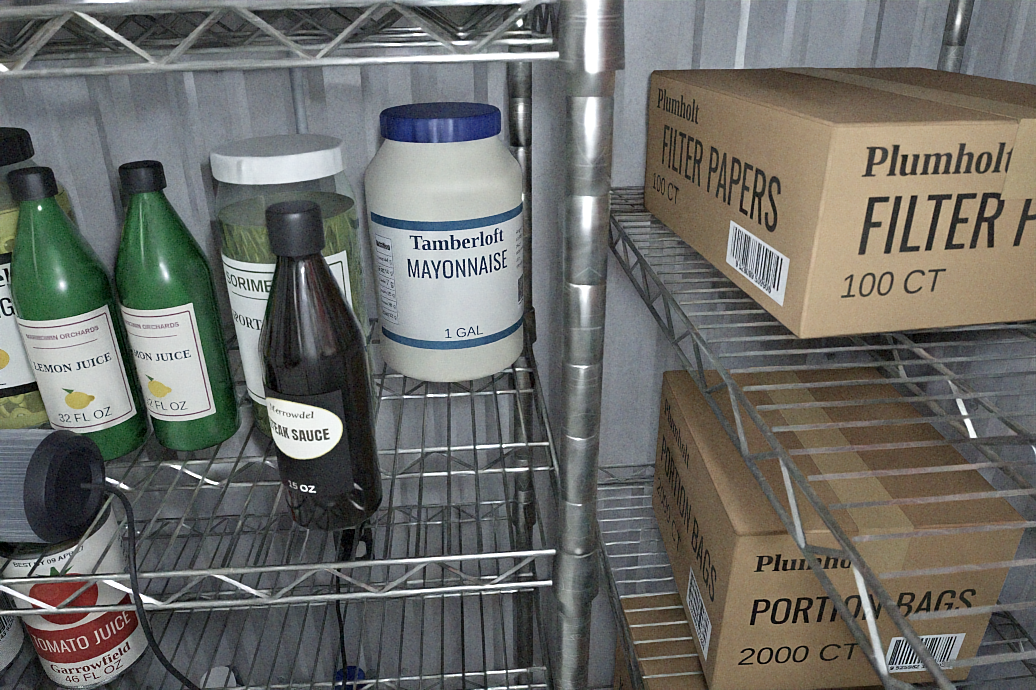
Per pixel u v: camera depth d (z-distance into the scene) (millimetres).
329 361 470
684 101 642
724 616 654
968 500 644
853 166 433
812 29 886
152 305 560
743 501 650
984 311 494
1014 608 270
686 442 774
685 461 780
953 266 474
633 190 957
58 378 566
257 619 1225
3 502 474
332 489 508
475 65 871
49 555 661
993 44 882
